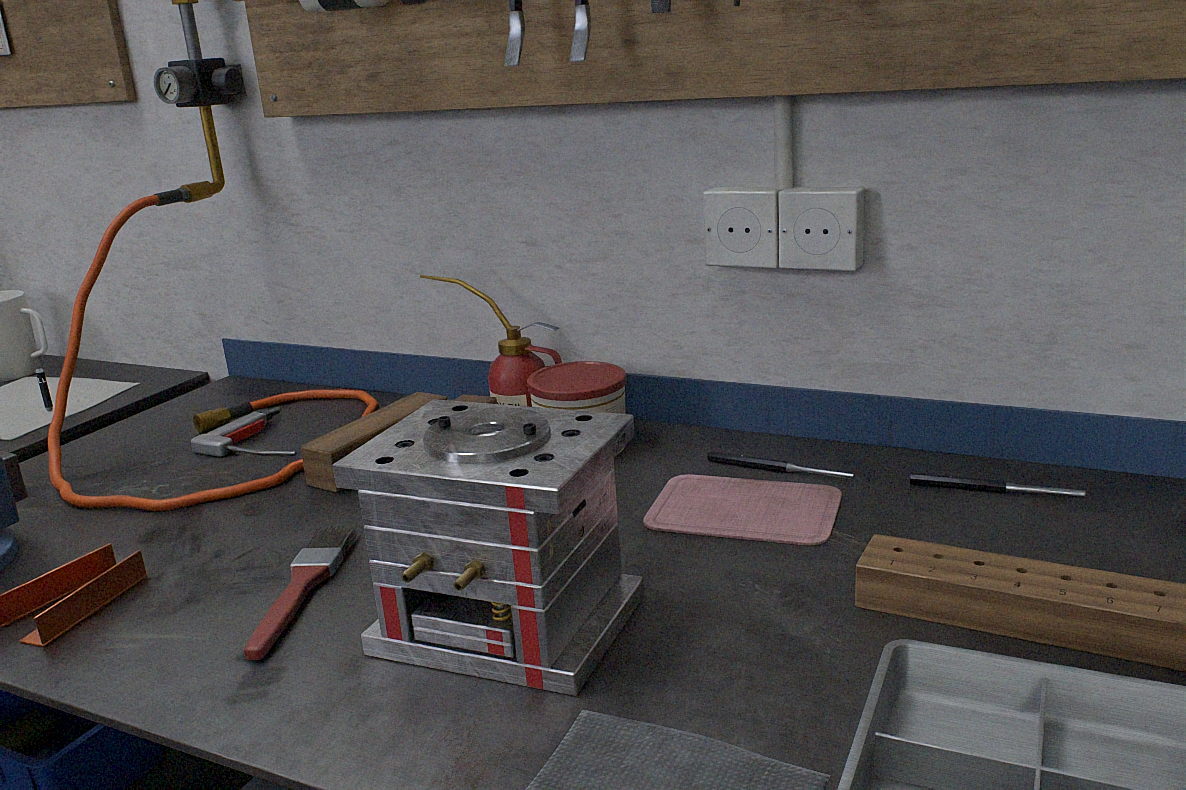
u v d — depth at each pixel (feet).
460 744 2.373
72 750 5.313
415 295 4.610
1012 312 3.483
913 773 2.122
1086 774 2.129
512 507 2.393
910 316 3.643
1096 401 3.456
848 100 3.496
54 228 5.571
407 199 4.456
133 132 5.066
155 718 2.552
